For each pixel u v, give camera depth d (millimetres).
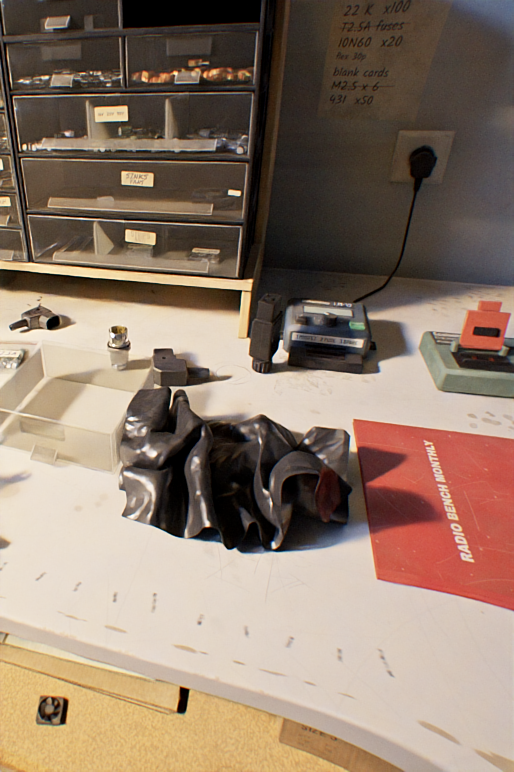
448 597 377
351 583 391
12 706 824
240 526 418
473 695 327
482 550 402
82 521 453
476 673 336
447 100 757
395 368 643
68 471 507
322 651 347
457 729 313
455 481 466
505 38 712
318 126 827
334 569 402
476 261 854
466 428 539
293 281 888
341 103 800
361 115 799
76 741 778
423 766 306
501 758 307
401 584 388
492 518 428
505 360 587
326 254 926
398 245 881
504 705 325
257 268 775
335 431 476
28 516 461
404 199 842
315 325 658
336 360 635
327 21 753
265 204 767
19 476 504
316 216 898
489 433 531
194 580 399
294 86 809
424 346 647
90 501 473
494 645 351
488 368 574
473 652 346
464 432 523
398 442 515
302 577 398
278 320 606
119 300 851
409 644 349
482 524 423
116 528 445
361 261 913
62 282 927
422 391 599
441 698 324
